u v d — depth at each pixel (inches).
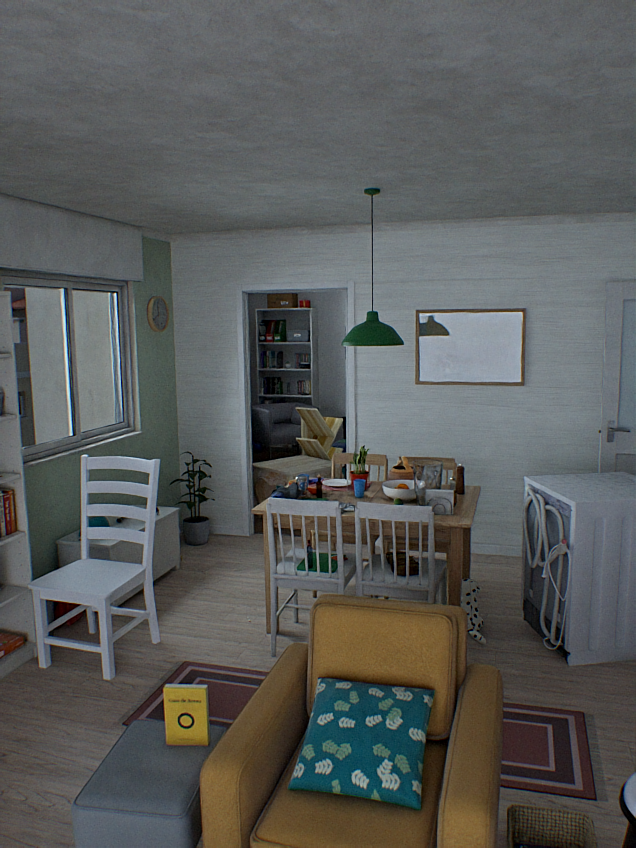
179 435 231.42
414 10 63.36
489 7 62.74
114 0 60.30
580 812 89.82
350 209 176.44
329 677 89.32
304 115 95.85
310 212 180.44
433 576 135.10
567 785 102.57
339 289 210.63
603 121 99.31
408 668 86.96
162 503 222.37
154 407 215.85
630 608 139.21
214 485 230.51
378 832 71.21
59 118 94.76
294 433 340.01
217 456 228.67
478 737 76.36
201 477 223.87
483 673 90.54
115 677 137.27
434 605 93.48
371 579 139.68
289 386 379.93
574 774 105.09
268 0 61.03
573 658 139.05
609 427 187.49
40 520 164.94
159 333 217.49
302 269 211.76
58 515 171.51
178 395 229.40
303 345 378.39
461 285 199.56
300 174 134.17
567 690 130.07
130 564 149.66
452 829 65.01
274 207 171.91
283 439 337.24
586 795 100.20
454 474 178.51
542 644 149.16
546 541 143.86
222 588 184.01
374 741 78.14
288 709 85.60
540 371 196.98
